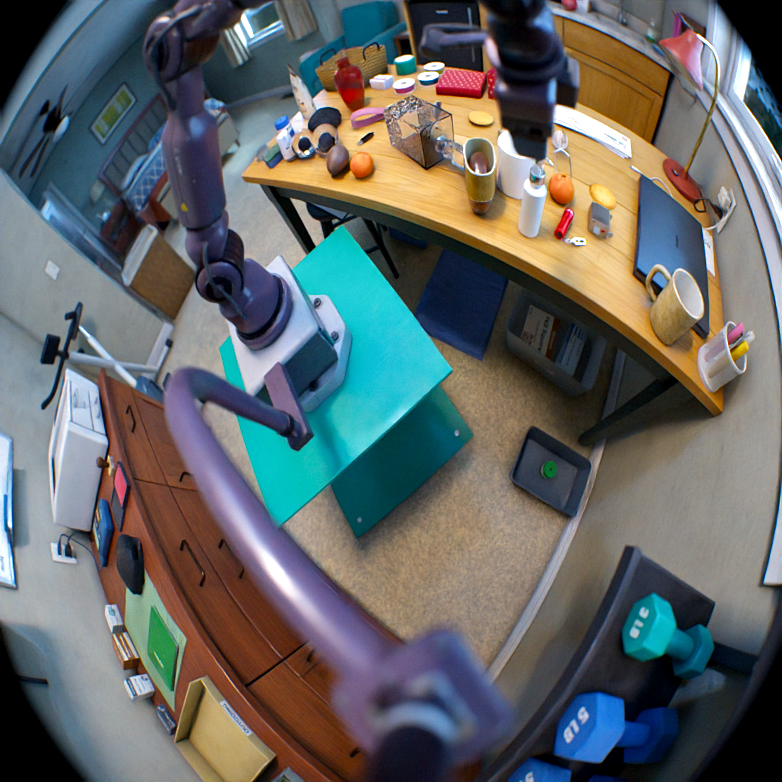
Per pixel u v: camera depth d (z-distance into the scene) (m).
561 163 0.502
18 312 0.517
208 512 0.788
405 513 1.098
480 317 1.240
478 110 0.617
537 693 0.472
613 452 0.785
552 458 1.006
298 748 0.283
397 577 1.031
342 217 1.009
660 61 0.418
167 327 1.807
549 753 0.152
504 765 0.156
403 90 0.710
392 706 0.075
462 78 0.649
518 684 0.586
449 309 1.289
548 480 0.987
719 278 0.321
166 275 1.680
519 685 0.577
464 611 0.930
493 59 0.148
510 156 0.423
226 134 2.329
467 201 0.522
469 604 0.934
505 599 0.904
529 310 1.155
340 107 0.785
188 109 0.173
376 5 1.313
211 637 0.402
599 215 0.412
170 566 0.468
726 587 0.122
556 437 1.028
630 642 0.156
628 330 0.382
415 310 1.339
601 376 1.034
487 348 1.203
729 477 0.205
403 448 1.161
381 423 0.580
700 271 0.322
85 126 1.461
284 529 1.194
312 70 1.666
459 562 0.993
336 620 0.097
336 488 1.180
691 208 0.380
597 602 0.484
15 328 0.501
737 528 0.146
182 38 0.102
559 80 0.143
